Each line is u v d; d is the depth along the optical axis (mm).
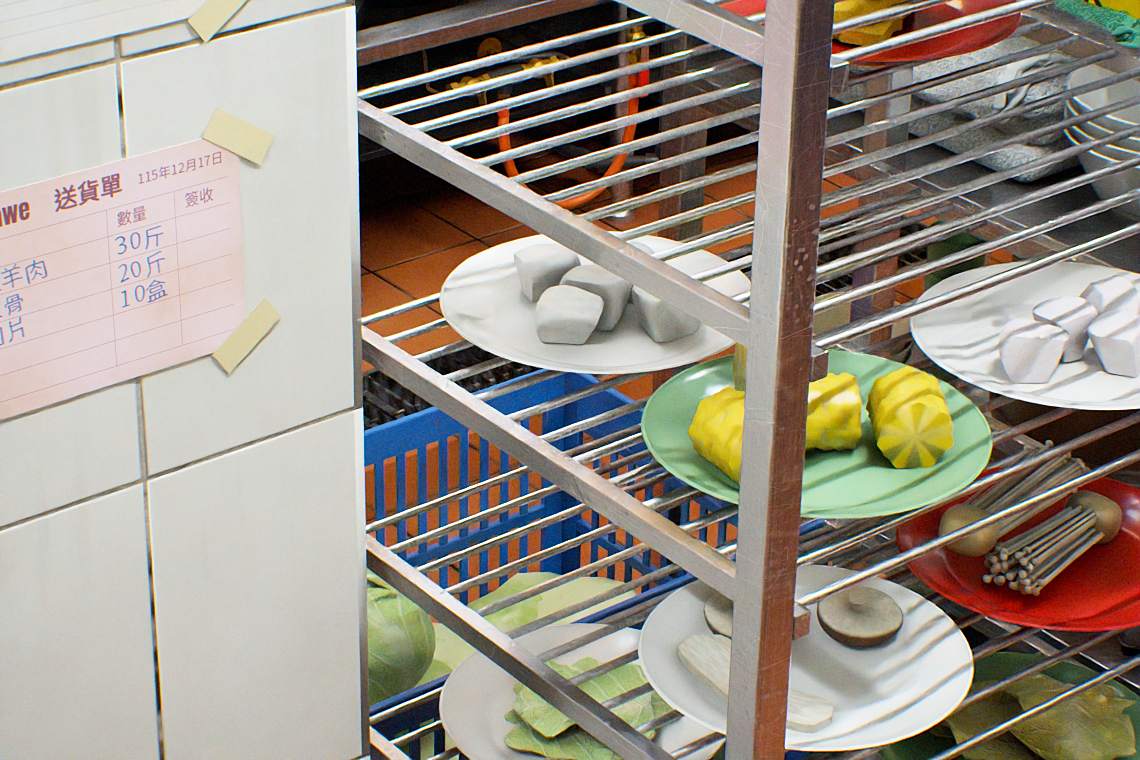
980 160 2334
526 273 1794
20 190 1409
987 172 2332
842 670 1712
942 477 1592
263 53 1476
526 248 1815
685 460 1604
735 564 1472
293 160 1517
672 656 1709
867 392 1693
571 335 1742
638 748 1646
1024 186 2307
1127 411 2466
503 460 2583
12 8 1365
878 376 1699
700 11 1402
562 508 2658
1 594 1504
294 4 1476
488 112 1704
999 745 1883
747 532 1454
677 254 1522
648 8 1436
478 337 1730
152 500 1546
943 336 1756
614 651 2002
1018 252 1938
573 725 1916
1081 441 1667
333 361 1592
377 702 2266
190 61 1448
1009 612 1759
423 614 2319
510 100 1714
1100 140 1675
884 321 1450
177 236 1484
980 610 1749
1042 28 1859
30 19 1374
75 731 1575
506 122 4029
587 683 1938
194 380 1532
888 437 1605
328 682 1690
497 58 1781
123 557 1548
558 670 1945
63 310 1455
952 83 2293
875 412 1619
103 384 1491
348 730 1718
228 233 1505
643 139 1661
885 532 2497
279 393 1575
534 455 1645
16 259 1424
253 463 1583
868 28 1784
